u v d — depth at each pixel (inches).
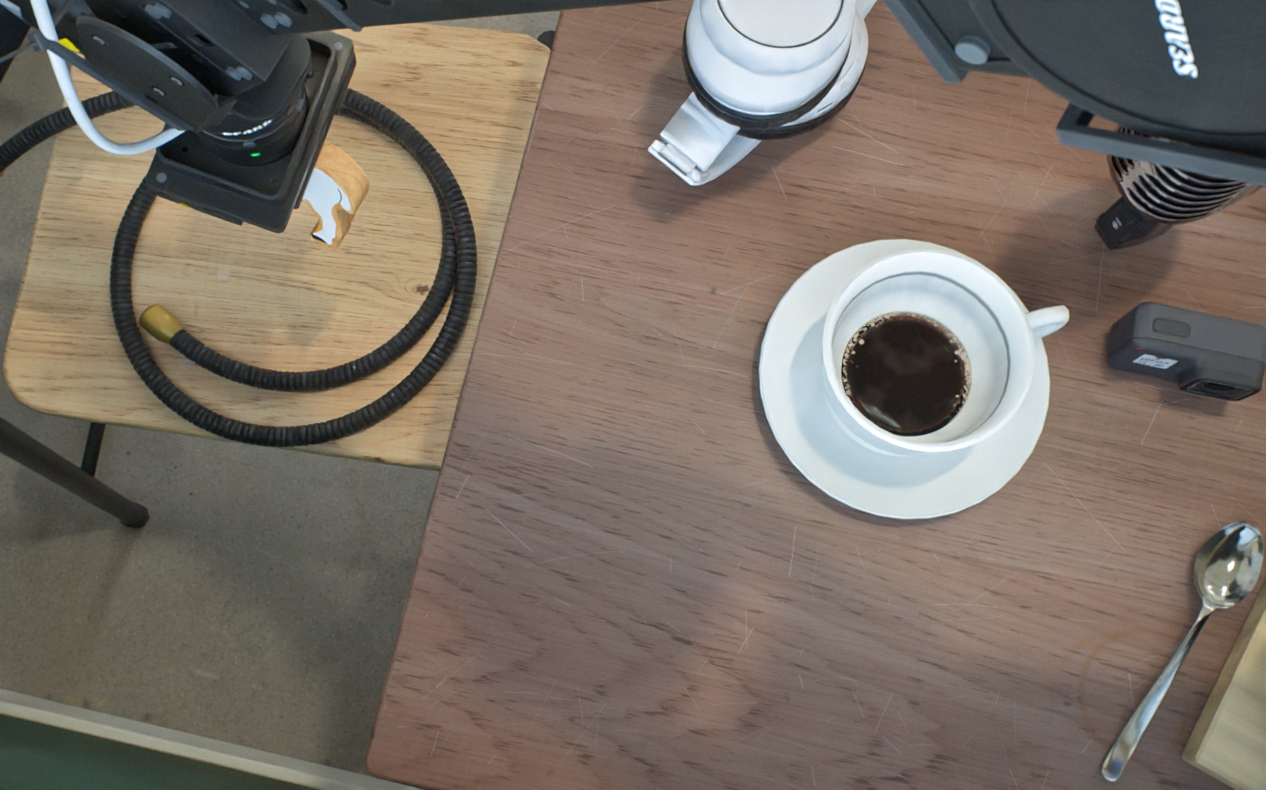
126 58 18.73
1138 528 24.83
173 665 52.81
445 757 23.92
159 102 20.22
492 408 25.39
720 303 25.86
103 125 38.85
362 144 38.69
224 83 19.18
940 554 24.73
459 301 36.80
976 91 26.87
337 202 28.15
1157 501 24.94
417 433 36.71
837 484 24.47
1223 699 23.45
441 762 23.90
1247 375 23.72
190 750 48.26
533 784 23.81
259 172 25.54
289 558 53.77
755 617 24.47
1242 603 24.50
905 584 24.60
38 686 52.64
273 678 52.68
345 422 36.17
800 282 25.30
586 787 23.79
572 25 27.24
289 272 37.79
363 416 36.22
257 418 36.82
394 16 15.26
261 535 53.99
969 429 23.80
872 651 24.33
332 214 28.46
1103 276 25.96
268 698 52.51
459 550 24.77
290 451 54.79
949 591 24.57
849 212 26.29
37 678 52.71
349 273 37.78
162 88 19.32
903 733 23.99
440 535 24.84
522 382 25.51
